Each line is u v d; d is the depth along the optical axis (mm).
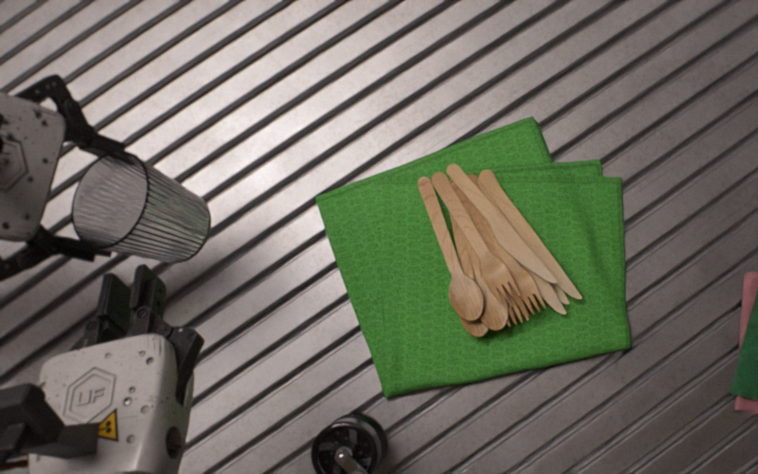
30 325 758
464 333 740
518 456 738
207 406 739
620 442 742
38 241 515
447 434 751
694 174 788
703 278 762
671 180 775
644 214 782
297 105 791
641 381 761
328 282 756
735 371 751
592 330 740
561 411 744
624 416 744
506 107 783
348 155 773
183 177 778
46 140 501
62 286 752
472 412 754
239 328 755
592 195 765
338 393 743
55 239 526
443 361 734
